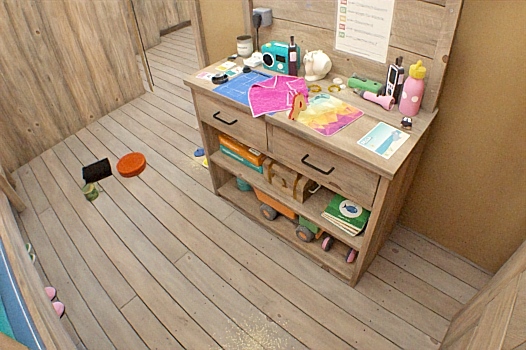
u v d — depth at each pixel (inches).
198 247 58.75
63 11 71.51
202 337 45.92
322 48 46.42
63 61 78.14
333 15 41.73
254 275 54.76
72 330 45.80
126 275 54.28
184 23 160.35
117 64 92.55
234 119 46.69
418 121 37.55
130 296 51.12
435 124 43.98
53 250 58.23
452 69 37.62
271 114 39.44
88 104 90.54
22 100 73.02
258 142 45.80
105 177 74.28
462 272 51.13
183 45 139.58
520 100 32.45
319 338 45.19
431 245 56.07
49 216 65.30
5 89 67.87
